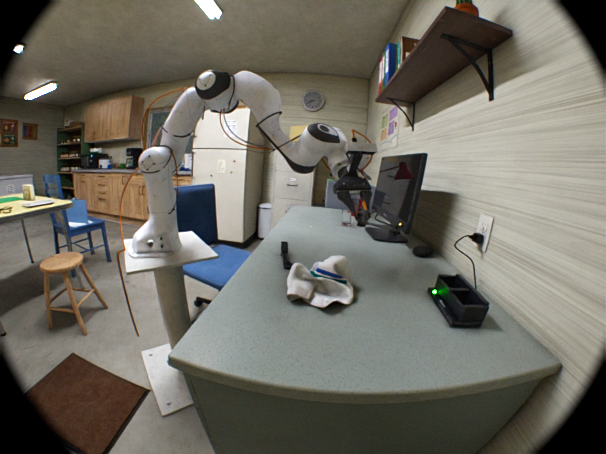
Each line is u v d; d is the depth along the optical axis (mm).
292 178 2579
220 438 349
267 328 393
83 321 993
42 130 2868
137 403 644
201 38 1849
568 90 258
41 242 1808
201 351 307
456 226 762
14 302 853
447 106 835
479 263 592
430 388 254
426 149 1079
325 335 387
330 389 266
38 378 526
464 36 472
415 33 1110
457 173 775
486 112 570
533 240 382
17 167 2458
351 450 318
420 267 723
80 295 1215
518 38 363
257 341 354
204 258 754
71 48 1407
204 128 2398
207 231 1448
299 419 297
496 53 467
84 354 775
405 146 1414
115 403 598
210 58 2366
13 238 1681
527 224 407
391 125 1754
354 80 2827
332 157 670
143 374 812
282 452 339
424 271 691
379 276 647
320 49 2137
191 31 1684
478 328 381
